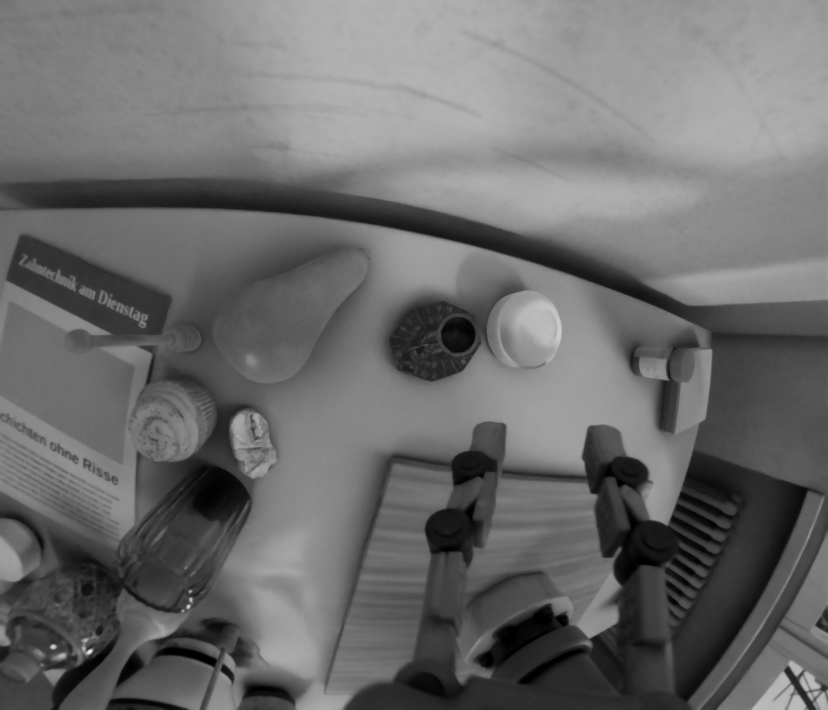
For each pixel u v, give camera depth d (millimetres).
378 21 66
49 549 120
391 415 219
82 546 134
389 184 205
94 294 137
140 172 149
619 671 600
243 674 185
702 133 81
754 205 109
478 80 94
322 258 167
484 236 296
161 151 130
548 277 251
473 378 236
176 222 159
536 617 212
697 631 456
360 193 223
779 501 394
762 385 416
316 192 222
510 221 247
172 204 219
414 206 243
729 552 476
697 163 101
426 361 214
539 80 87
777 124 56
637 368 285
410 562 217
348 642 206
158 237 155
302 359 157
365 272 185
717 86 56
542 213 219
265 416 191
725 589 442
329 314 170
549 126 116
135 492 155
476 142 142
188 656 145
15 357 110
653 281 317
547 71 81
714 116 70
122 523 148
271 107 111
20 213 103
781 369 375
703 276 248
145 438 121
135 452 155
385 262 209
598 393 280
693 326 342
